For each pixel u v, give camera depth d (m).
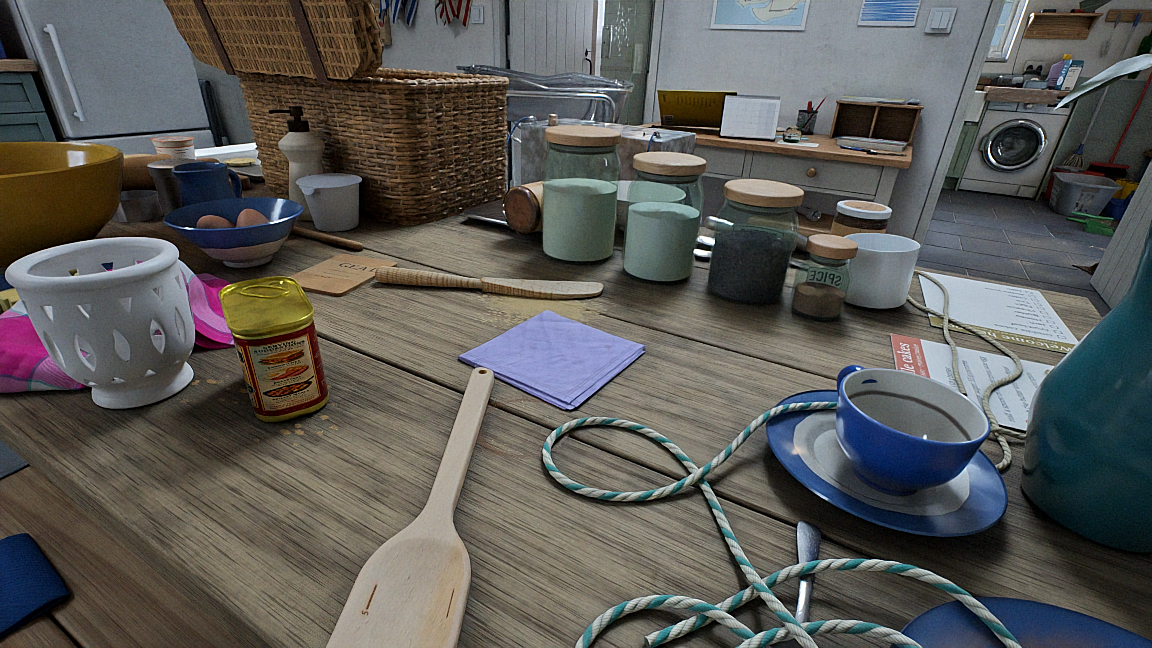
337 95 0.844
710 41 2.535
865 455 0.348
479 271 0.723
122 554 0.655
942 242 3.584
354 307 0.609
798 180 2.052
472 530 0.334
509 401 0.458
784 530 0.344
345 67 0.748
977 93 4.797
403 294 0.646
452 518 0.328
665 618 0.287
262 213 0.754
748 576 0.299
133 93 2.321
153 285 0.400
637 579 0.308
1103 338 0.325
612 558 0.320
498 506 0.352
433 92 0.843
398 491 0.361
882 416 0.403
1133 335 0.309
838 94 2.361
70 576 0.626
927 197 2.341
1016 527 0.354
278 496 0.352
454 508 0.341
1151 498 0.308
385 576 0.292
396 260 0.747
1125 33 4.627
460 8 3.088
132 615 0.587
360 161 0.877
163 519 0.332
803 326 0.613
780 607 0.270
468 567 0.296
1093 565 0.329
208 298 0.552
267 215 0.754
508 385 0.480
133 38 2.274
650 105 2.787
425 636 0.265
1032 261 3.298
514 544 0.326
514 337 0.550
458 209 0.964
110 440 0.394
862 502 0.348
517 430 0.424
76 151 0.751
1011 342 0.597
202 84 4.466
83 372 0.396
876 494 0.366
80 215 0.645
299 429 0.414
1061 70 4.740
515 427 0.427
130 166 0.900
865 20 2.214
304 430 0.413
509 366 0.500
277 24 0.765
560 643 0.272
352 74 0.749
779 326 0.611
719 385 0.494
